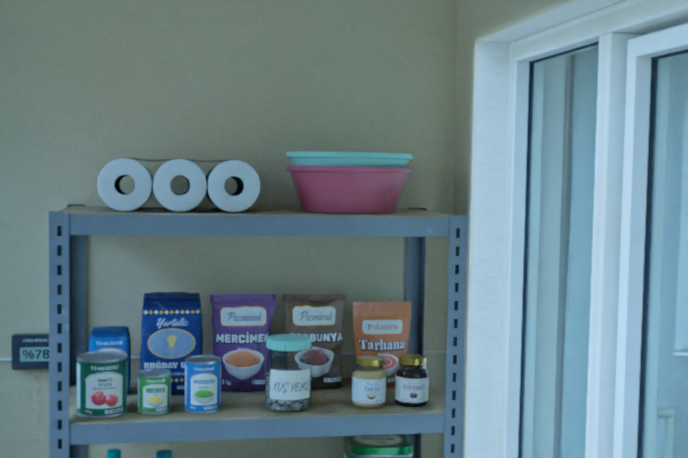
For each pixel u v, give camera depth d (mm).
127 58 2202
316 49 2278
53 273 1843
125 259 2231
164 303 2103
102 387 1912
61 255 1844
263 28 2252
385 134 2321
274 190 2282
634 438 1702
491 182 2220
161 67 2217
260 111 2264
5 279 2187
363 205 2010
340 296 2216
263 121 2267
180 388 2117
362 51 2298
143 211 1975
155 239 2241
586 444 1783
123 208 1925
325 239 2312
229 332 2152
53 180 2191
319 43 2278
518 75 2165
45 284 2203
